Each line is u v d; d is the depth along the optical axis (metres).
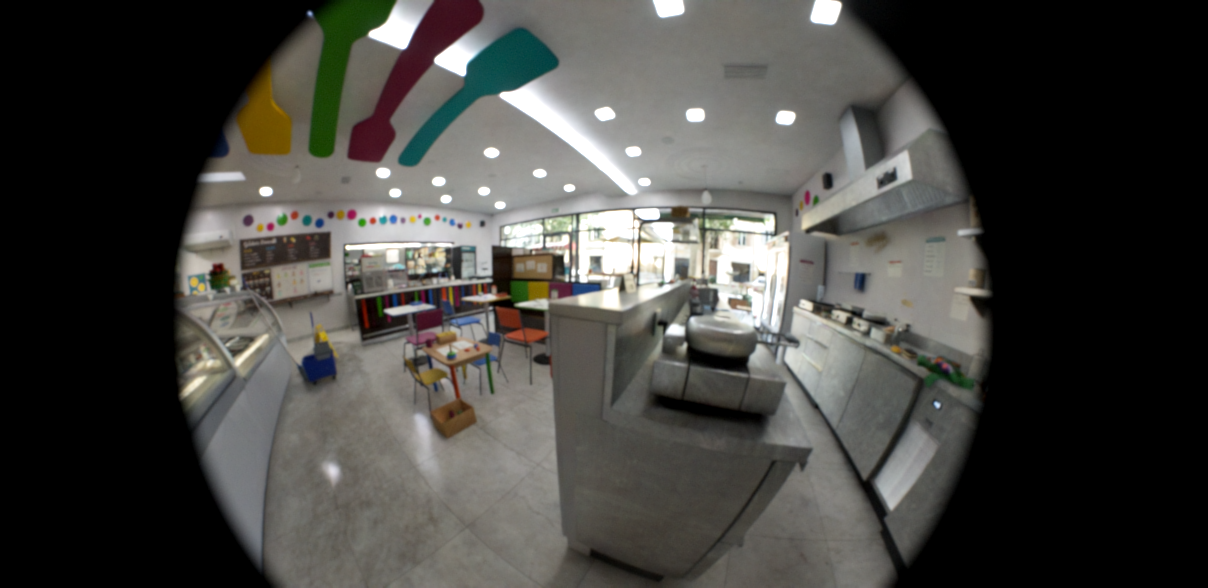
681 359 0.473
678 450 0.401
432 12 0.398
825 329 1.464
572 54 1.113
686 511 0.412
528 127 2.221
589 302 0.488
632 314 0.464
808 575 0.294
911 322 0.605
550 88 1.577
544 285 3.804
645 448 0.439
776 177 2.675
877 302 1.069
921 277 0.504
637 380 0.588
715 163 2.884
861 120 0.600
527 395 2.084
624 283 0.725
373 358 2.507
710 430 0.369
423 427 1.430
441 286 4.260
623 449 0.469
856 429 0.748
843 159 1.235
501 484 1.069
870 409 0.667
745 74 0.955
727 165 2.840
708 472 0.373
